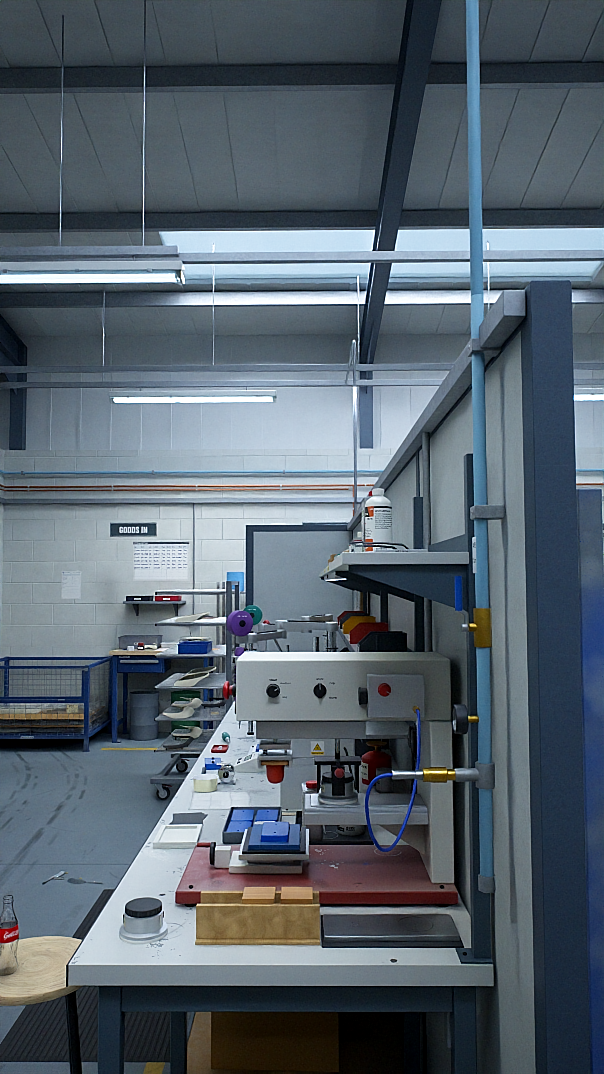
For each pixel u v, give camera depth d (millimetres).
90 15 4764
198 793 2575
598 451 8695
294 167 6126
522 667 1242
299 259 4636
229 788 2638
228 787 2651
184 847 2042
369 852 1905
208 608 8635
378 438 8848
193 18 4786
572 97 5420
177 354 8928
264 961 1431
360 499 8639
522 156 6007
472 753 1453
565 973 1119
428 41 4438
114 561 8676
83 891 4142
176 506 8705
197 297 7943
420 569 1487
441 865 1705
